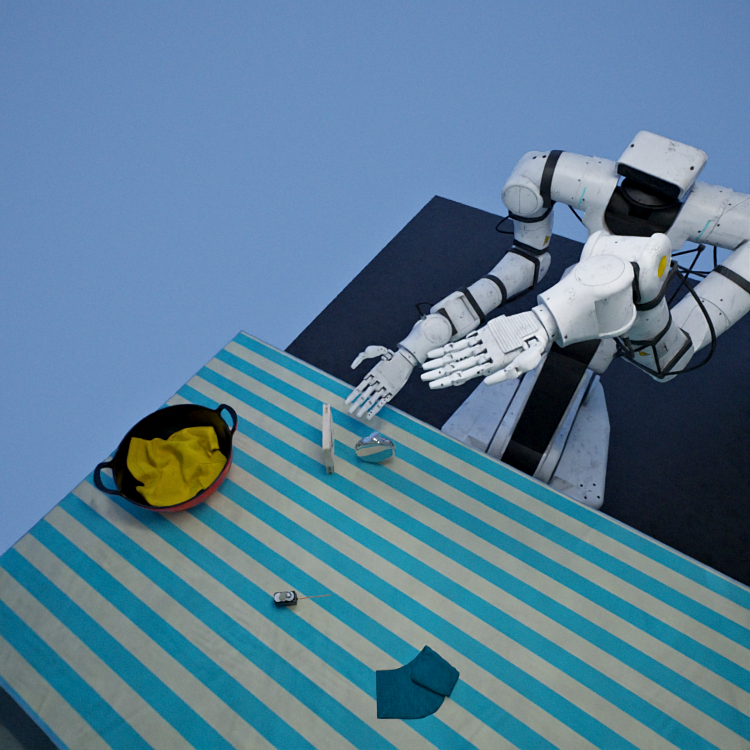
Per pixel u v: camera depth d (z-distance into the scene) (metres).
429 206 3.047
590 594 0.927
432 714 0.816
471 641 0.882
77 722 0.820
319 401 1.217
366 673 0.854
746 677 0.844
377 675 0.850
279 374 1.272
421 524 1.019
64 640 0.895
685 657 0.862
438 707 0.820
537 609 0.913
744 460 1.927
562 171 0.939
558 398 1.352
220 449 1.118
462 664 0.860
